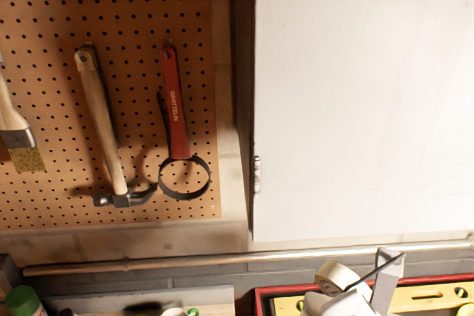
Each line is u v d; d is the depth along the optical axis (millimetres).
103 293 1083
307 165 467
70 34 636
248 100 437
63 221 887
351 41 377
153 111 732
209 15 633
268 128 431
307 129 436
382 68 397
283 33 368
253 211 508
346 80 402
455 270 1141
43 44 643
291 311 1044
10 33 629
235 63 709
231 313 1112
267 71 390
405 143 457
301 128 434
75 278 1047
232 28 670
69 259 1000
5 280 947
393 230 548
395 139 452
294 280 1118
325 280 725
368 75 400
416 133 449
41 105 709
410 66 397
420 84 411
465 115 438
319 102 416
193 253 1018
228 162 845
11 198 836
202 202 880
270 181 478
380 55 388
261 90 403
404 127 443
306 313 624
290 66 389
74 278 1047
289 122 428
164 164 742
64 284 1060
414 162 475
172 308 1022
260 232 533
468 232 1041
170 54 666
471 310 1038
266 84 399
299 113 422
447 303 1057
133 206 796
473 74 408
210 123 756
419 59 393
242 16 465
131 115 734
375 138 449
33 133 703
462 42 385
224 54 697
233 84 734
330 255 1020
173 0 615
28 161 725
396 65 396
